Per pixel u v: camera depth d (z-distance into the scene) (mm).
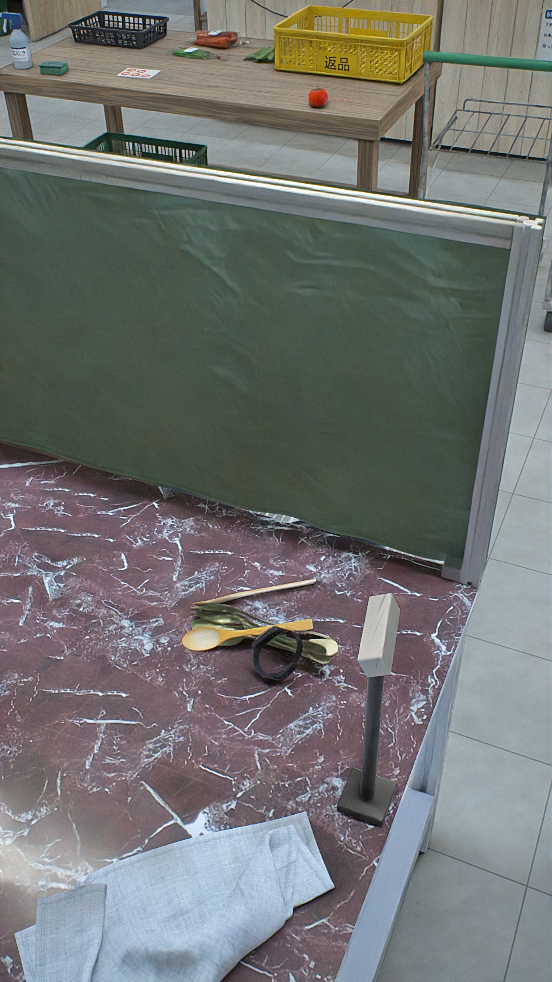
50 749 1229
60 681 1315
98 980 1003
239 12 4937
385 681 1303
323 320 1291
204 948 985
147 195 1282
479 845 1948
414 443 1357
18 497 1624
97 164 1242
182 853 1112
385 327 1257
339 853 1110
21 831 1140
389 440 1372
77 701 1288
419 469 1383
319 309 1283
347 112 3193
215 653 1348
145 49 3832
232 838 1126
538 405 3152
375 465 1416
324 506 1508
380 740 1229
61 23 6944
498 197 4469
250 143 5088
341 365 1327
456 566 1435
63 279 1440
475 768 2089
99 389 1556
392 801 1161
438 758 1698
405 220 1120
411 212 1104
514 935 1805
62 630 1388
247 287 1315
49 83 3562
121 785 1186
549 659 2320
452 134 4869
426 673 1312
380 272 1210
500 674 2288
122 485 1643
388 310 1239
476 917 1833
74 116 5485
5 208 1397
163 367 1470
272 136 5163
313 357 1336
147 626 1390
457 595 1425
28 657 1349
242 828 1136
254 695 1289
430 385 1287
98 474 1668
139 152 4236
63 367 1556
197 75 3546
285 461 1495
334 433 1407
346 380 1341
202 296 1349
